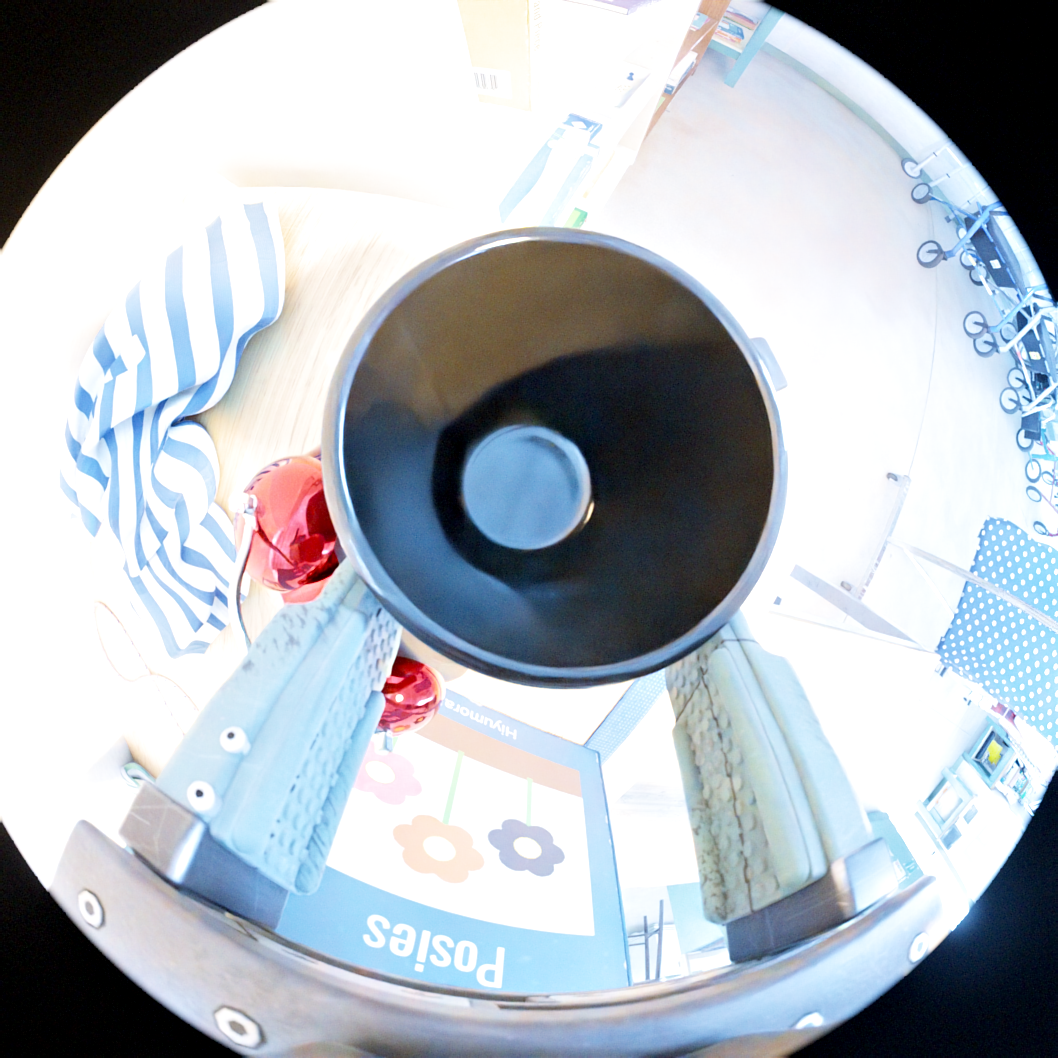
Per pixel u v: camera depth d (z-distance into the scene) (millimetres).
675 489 110
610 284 79
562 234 65
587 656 72
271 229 153
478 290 78
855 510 975
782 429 69
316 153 156
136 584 188
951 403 818
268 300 163
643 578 101
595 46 157
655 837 431
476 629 73
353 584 73
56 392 138
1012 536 379
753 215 760
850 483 955
